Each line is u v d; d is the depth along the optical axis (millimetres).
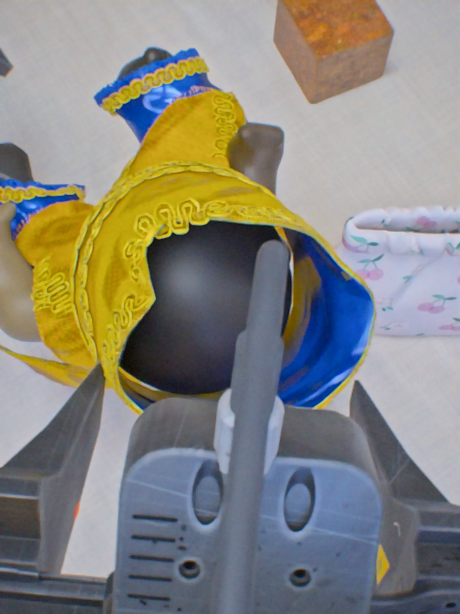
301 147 650
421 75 670
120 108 478
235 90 662
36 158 642
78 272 358
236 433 136
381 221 526
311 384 366
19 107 653
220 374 373
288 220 315
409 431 592
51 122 650
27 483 276
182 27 677
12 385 594
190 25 677
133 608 201
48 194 472
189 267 356
